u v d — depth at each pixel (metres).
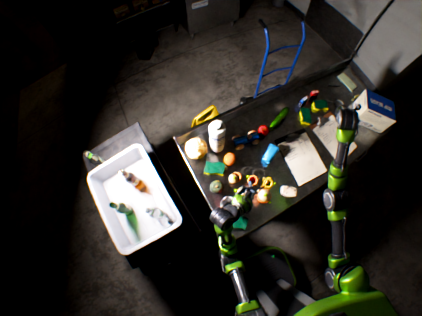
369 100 1.214
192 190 2.124
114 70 2.698
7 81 2.502
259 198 1.135
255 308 0.778
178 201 1.212
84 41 2.721
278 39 2.878
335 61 2.754
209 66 2.675
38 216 1.981
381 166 2.178
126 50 2.778
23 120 2.460
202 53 2.762
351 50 2.485
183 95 2.518
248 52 2.767
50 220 1.972
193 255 1.899
